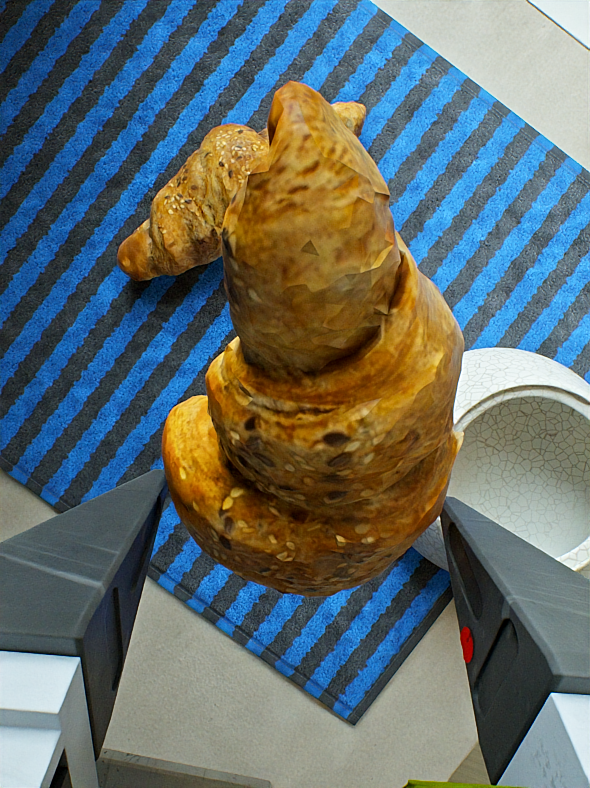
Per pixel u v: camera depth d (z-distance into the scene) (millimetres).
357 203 61
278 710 330
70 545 94
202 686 329
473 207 319
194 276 317
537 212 319
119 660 100
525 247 320
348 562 105
